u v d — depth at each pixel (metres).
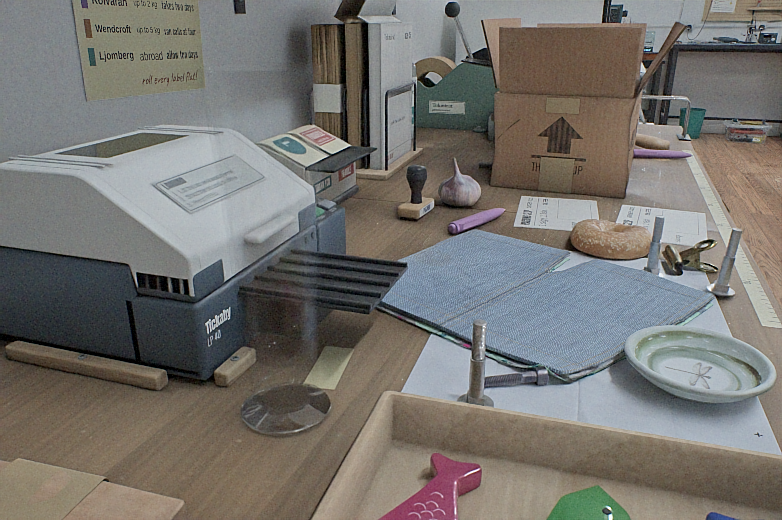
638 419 0.411
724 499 0.331
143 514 0.260
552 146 0.919
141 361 0.458
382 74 0.989
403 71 1.091
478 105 1.435
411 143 1.312
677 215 0.830
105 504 0.265
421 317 0.533
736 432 0.398
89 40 0.643
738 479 0.325
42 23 0.590
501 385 0.448
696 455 0.327
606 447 0.341
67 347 0.479
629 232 0.682
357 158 0.842
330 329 0.532
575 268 0.634
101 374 0.457
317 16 1.123
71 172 0.420
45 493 0.270
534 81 0.893
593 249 0.679
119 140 0.527
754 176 4.831
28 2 0.573
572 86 0.877
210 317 0.440
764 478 0.321
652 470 0.338
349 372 0.468
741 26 6.205
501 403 0.429
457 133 1.423
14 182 0.437
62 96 0.621
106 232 0.426
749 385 0.427
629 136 0.882
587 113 0.886
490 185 0.976
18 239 0.456
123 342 0.458
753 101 6.410
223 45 0.865
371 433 0.340
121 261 0.431
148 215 0.422
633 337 0.467
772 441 0.390
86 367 0.459
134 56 0.705
